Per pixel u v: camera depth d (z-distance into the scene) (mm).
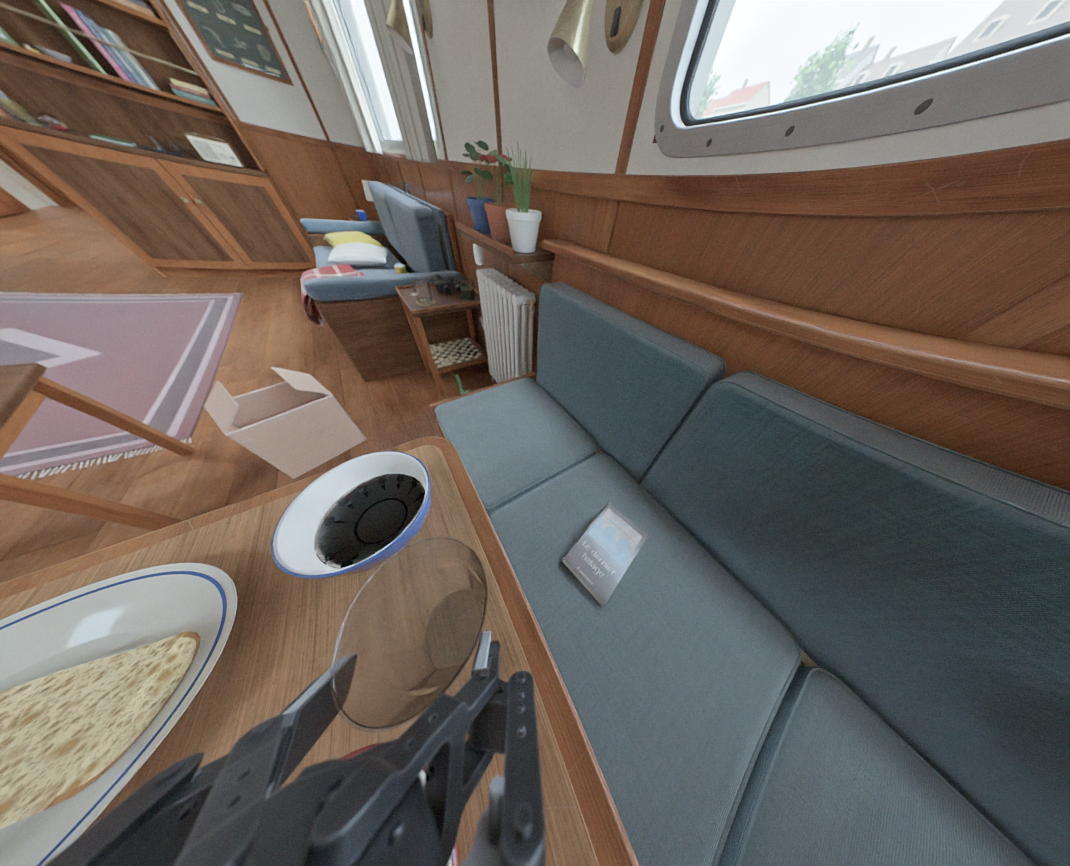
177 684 205
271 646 230
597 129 582
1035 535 280
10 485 733
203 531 294
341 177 2887
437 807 95
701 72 478
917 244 325
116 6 2036
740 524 494
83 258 2663
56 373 1537
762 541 471
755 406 405
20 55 2120
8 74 2136
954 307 322
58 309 1992
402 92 1131
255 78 2421
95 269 2525
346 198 2985
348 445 1248
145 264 2736
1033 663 311
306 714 123
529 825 73
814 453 368
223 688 216
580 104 599
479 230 969
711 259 477
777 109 387
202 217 2451
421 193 1798
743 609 494
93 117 2272
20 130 2056
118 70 2129
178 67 2171
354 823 73
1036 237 287
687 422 518
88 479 1118
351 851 72
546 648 233
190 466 1165
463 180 1200
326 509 271
